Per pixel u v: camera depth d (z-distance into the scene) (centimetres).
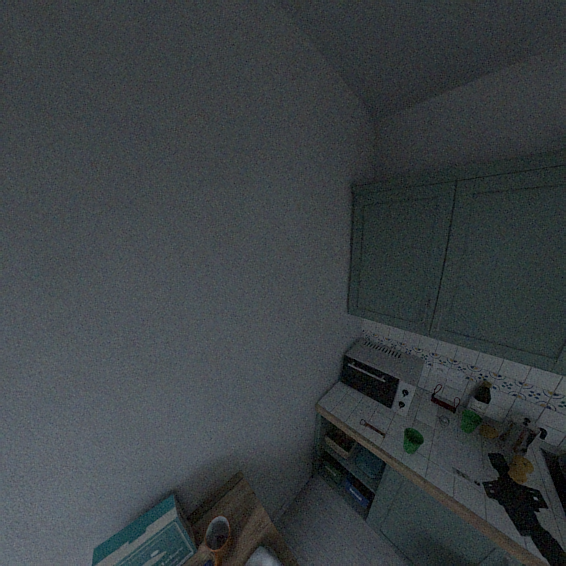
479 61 58.7
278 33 46.9
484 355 84.1
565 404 64.4
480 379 86.6
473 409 82.9
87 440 33.4
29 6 19.3
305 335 85.1
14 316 24.5
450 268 67.7
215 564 40.8
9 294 23.8
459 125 74.8
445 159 81.9
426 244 73.1
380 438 82.5
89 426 33.5
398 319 87.5
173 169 37.3
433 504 63.9
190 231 42.7
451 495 58.0
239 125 45.4
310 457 122.4
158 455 45.0
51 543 30.3
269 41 45.6
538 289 50.5
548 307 49.4
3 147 20.8
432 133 83.0
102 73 26.0
